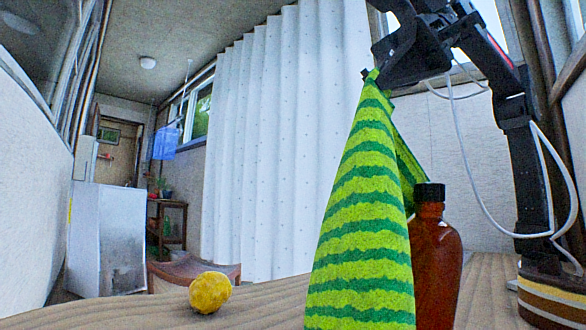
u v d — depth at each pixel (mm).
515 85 370
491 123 877
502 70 353
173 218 3182
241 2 1996
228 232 2109
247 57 2203
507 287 409
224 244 2082
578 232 564
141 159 4005
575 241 592
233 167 2190
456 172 974
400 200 170
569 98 558
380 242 150
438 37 208
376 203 164
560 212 650
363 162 181
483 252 766
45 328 237
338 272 164
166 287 1947
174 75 3416
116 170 5718
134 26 2187
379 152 181
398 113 1219
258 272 1694
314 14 1678
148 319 294
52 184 999
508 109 390
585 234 553
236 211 2019
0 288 564
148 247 3116
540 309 278
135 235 1741
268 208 1764
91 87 2730
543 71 714
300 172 1517
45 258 1014
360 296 139
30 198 655
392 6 255
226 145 2201
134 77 3396
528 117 353
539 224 362
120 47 2544
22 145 519
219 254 2058
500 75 367
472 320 305
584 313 253
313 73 1616
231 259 2071
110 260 1468
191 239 2689
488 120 888
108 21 2029
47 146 781
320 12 1547
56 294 1366
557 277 284
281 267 1580
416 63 226
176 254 2527
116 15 1967
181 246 2889
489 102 889
